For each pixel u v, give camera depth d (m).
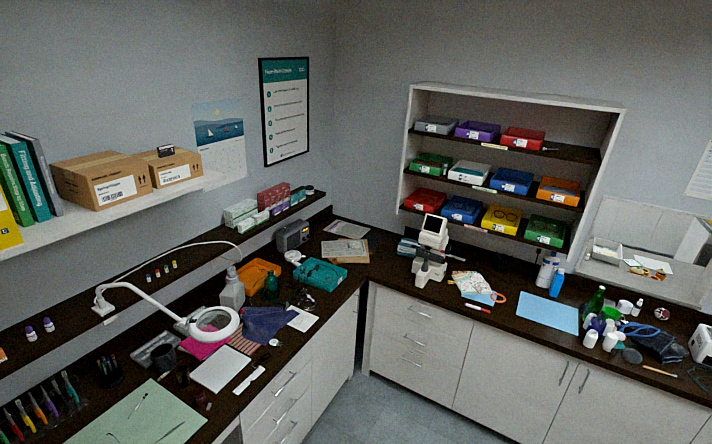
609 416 1.837
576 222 1.975
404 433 2.295
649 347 1.737
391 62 2.303
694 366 1.718
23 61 1.096
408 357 2.369
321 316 1.894
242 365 1.581
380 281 2.218
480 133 1.917
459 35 2.060
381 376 2.672
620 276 2.162
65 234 1.051
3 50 1.052
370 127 2.540
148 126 1.480
